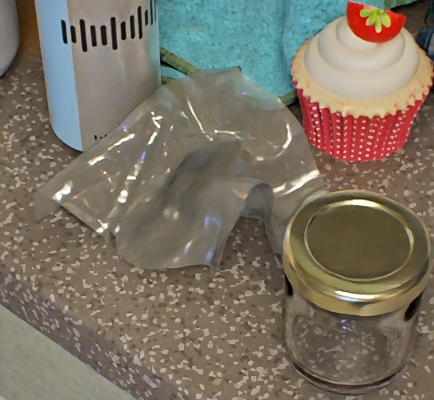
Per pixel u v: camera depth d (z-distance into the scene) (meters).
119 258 0.606
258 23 0.697
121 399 0.669
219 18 0.688
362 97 0.616
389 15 0.604
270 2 0.707
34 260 0.606
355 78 0.614
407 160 0.649
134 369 0.577
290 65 0.668
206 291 0.592
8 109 0.676
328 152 0.650
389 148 0.646
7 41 0.671
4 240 0.614
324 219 0.528
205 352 0.569
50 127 0.667
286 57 0.670
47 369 0.710
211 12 0.688
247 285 0.595
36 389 0.737
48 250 0.610
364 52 0.615
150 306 0.587
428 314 0.583
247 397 0.553
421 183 0.638
